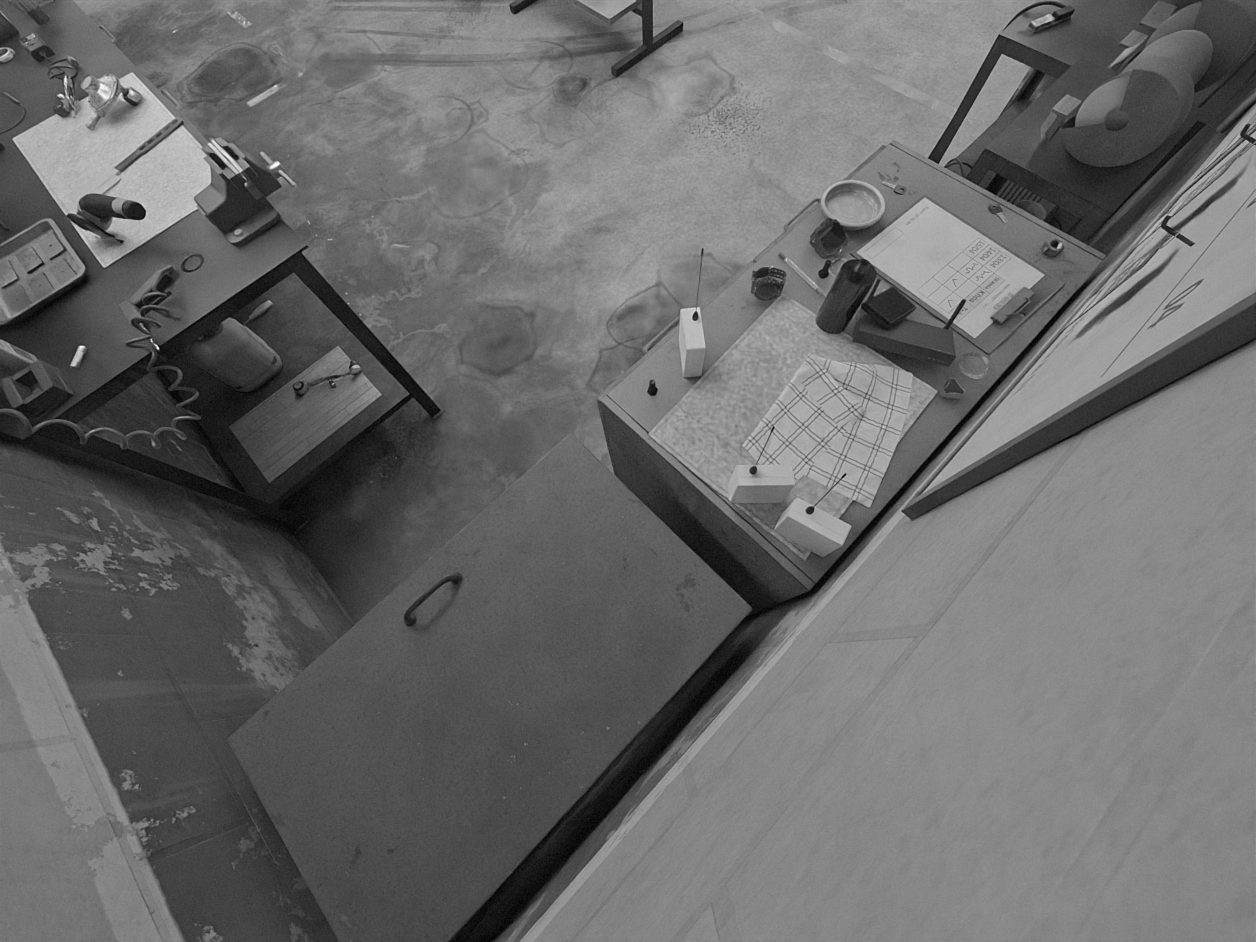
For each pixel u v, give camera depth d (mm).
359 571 1804
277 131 2699
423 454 1953
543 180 2438
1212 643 151
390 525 1858
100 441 1184
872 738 279
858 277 858
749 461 885
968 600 315
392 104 2716
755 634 1031
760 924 230
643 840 509
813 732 358
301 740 819
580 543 905
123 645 903
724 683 867
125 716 806
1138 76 966
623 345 2071
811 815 269
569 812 1342
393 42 2913
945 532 473
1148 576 197
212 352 1660
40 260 1227
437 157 2545
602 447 1914
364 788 788
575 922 481
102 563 1008
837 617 564
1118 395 343
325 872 752
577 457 965
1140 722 150
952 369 926
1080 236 1172
